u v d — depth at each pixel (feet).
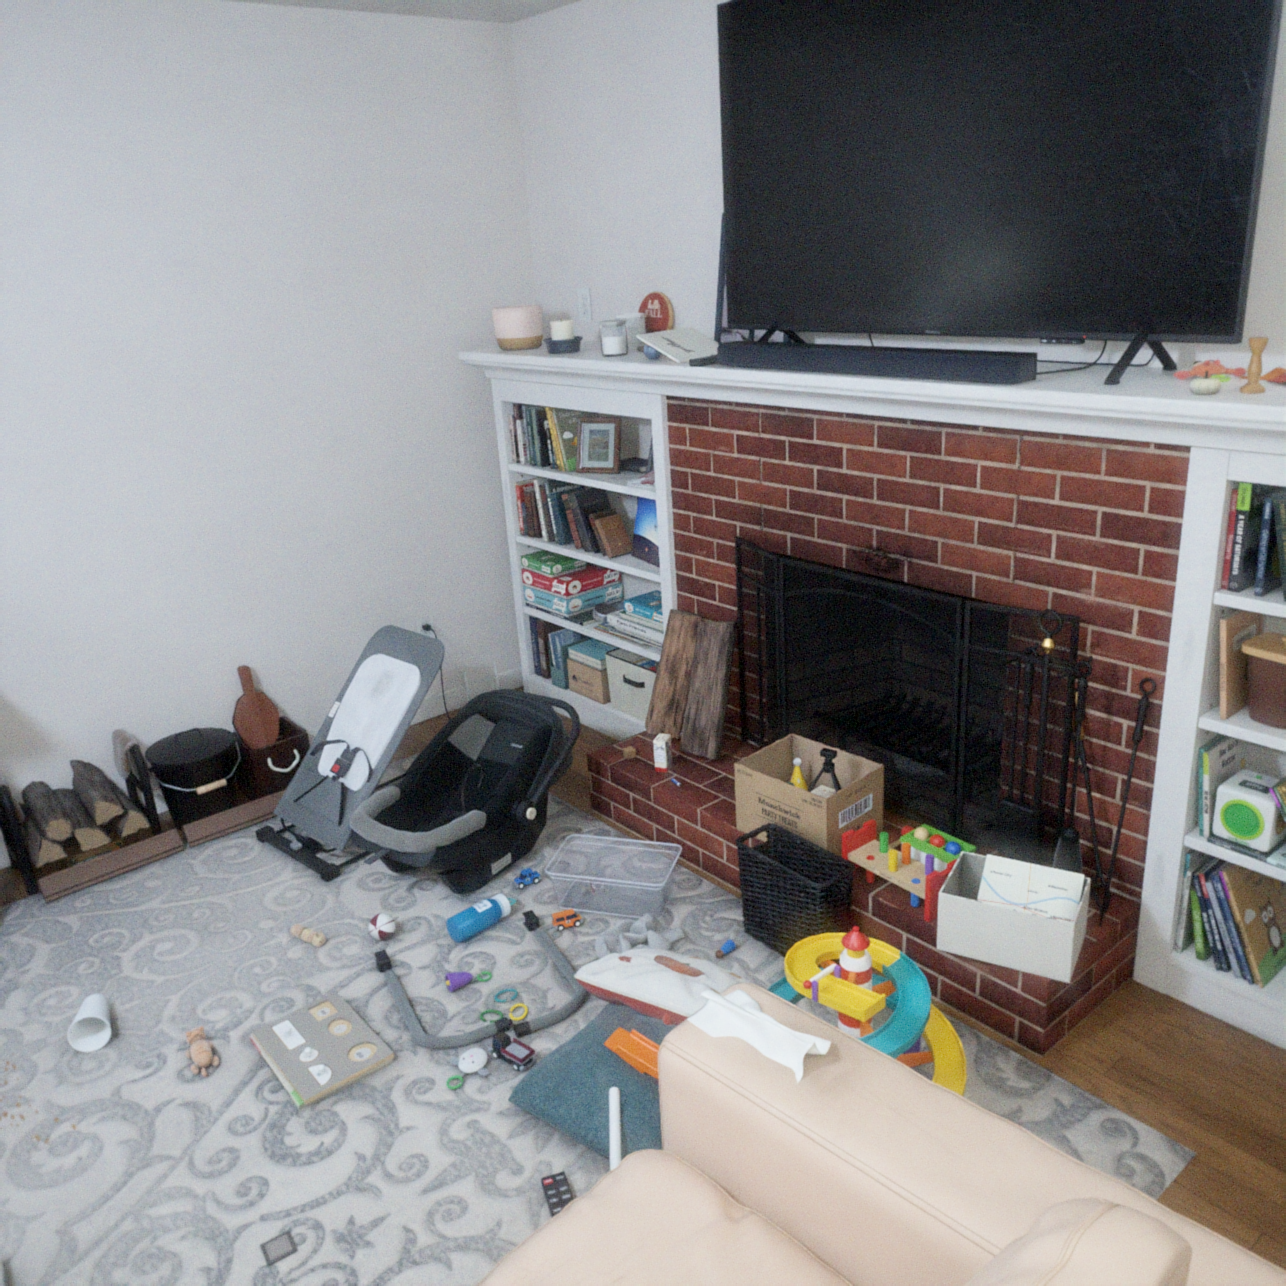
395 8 11.629
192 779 11.472
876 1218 4.607
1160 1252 3.341
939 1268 4.422
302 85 11.463
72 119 10.214
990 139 8.127
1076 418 7.567
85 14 10.095
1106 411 7.209
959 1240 4.339
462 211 12.943
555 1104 7.386
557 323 11.855
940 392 8.062
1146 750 8.079
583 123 12.312
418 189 12.533
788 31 9.221
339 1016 8.570
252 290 11.603
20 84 9.897
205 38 10.778
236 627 12.313
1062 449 7.950
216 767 11.589
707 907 9.824
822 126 9.215
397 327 12.745
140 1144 7.570
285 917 10.072
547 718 11.184
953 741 9.017
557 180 12.917
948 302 8.754
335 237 12.044
